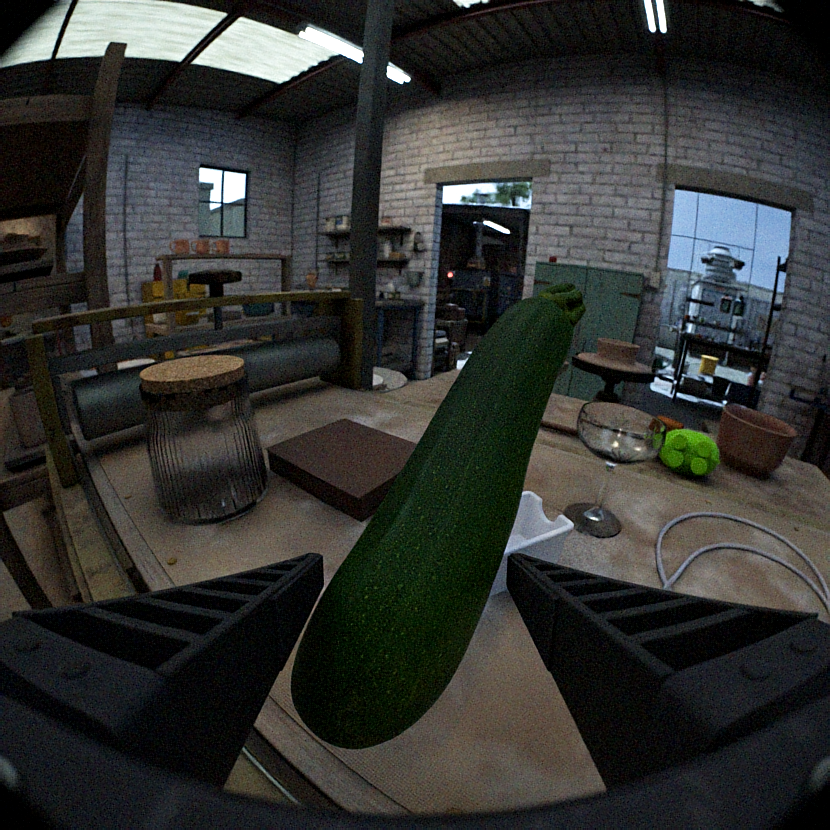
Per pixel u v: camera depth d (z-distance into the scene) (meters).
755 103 1.411
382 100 0.713
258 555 0.295
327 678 0.085
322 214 4.152
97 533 0.296
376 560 0.101
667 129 1.934
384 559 0.100
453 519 0.103
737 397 3.480
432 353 4.028
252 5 1.255
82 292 0.561
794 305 1.792
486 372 0.127
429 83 2.685
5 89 0.940
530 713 0.177
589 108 2.205
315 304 3.707
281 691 0.183
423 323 3.772
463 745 0.159
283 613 0.077
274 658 0.071
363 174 0.768
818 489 0.491
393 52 2.325
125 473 0.388
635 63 1.831
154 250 3.160
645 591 0.069
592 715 0.050
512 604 0.263
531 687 0.194
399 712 0.083
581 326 2.466
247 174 3.783
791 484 0.515
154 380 0.272
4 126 0.275
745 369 7.985
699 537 0.333
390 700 0.082
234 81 2.508
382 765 0.147
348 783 0.136
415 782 0.138
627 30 1.518
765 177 1.624
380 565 0.099
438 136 3.024
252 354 0.593
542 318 0.133
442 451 0.116
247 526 0.330
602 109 2.152
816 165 1.303
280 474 0.420
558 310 0.138
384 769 0.145
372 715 0.081
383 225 3.518
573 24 1.637
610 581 0.079
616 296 2.258
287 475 0.407
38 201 0.858
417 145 3.176
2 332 2.059
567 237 2.701
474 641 0.230
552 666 0.072
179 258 1.707
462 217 7.315
